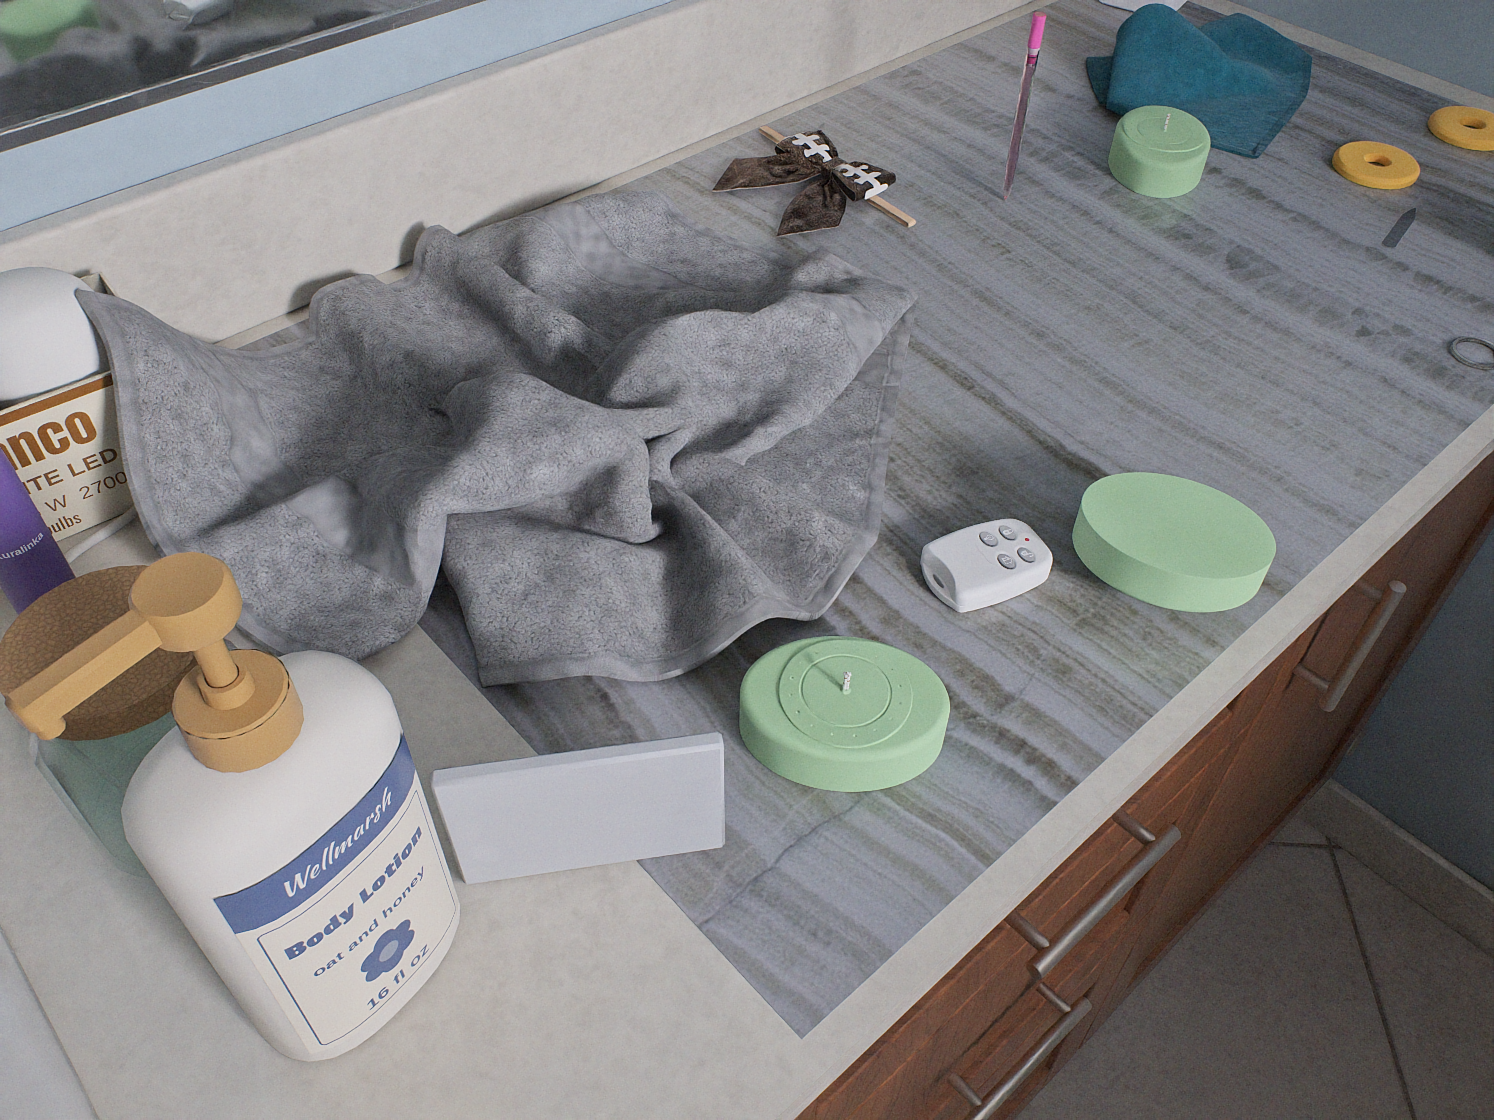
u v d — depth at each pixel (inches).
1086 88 38.05
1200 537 22.39
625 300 29.37
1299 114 37.11
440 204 30.43
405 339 26.88
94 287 24.92
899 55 39.18
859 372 27.80
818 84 37.34
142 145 25.50
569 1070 17.17
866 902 18.98
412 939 16.84
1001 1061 34.45
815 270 29.74
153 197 25.53
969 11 40.33
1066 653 22.47
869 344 27.36
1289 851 57.97
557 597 21.95
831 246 31.67
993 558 23.29
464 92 29.14
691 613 22.48
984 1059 32.78
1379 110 37.37
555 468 22.50
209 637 12.04
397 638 22.18
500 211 31.82
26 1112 16.21
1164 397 27.64
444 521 22.35
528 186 31.98
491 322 28.46
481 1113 16.75
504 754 20.77
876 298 28.40
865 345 27.24
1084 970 35.68
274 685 13.34
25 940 18.35
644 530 23.35
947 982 23.87
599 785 17.63
